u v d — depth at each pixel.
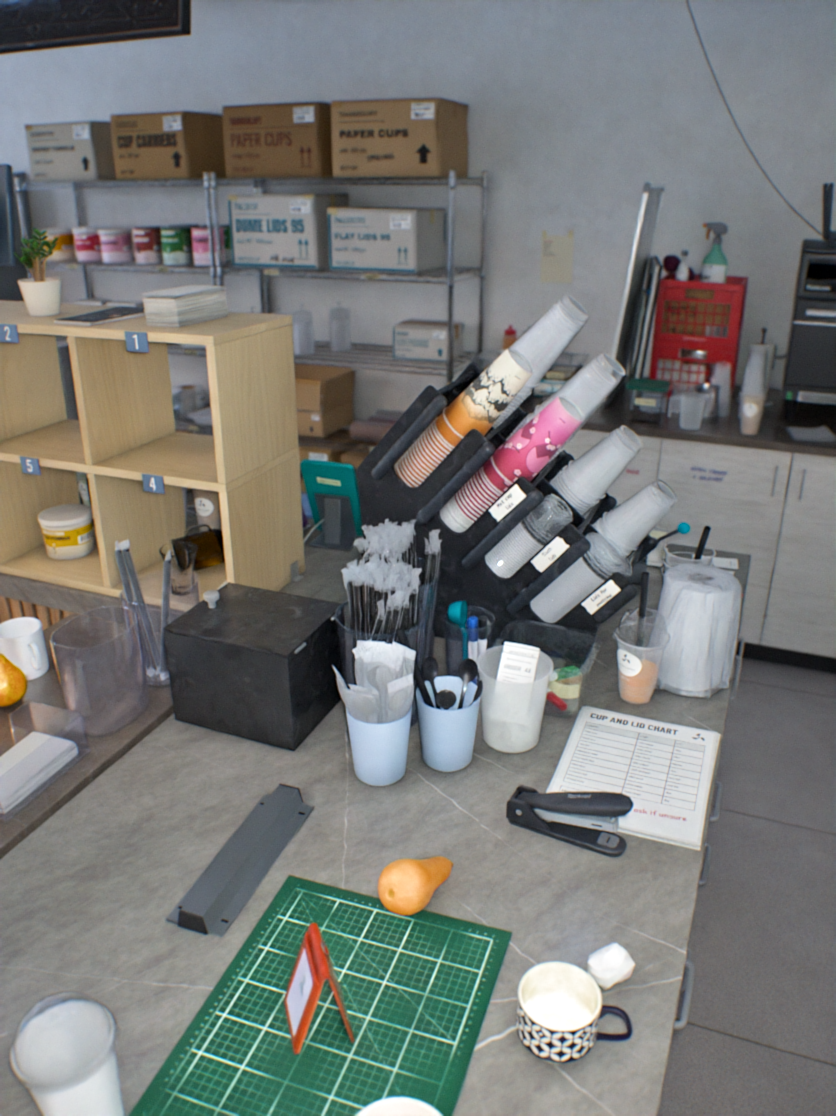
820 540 3.155
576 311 4.097
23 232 4.553
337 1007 0.958
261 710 1.390
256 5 4.118
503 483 1.575
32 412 2.046
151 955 1.024
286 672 1.341
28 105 4.793
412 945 1.040
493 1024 0.941
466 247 4.180
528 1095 0.864
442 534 1.635
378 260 3.927
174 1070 0.884
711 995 2.030
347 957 1.023
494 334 4.287
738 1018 1.970
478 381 1.541
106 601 1.910
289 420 1.877
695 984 2.060
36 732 1.413
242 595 1.517
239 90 4.309
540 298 4.138
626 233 3.886
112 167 4.381
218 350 1.600
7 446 1.934
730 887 2.351
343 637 1.506
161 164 4.156
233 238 4.149
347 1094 0.863
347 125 3.727
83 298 5.135
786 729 3.039
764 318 3.800
